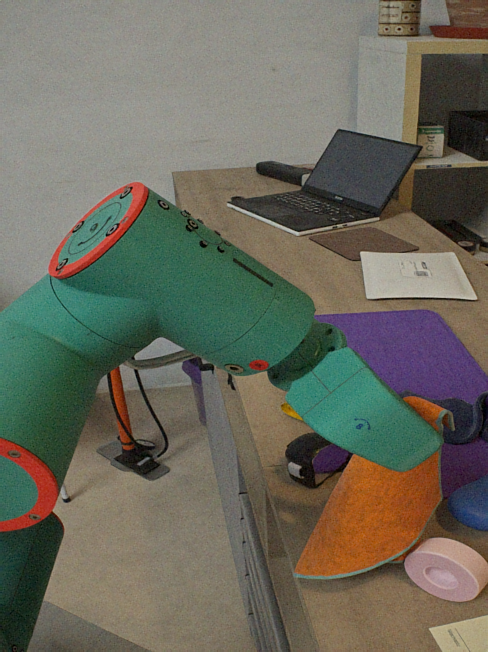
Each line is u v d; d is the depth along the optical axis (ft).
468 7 5.571
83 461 7.348
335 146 5.843
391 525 1.824
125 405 6.863
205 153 7.183
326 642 1.815
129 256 1.185
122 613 5.408
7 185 7.070
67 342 1.298
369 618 1.887
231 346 1.347
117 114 6.821
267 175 6.648
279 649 2.764
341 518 1.840
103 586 5.688
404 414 1.303
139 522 6.440
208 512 6.551
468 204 7.522
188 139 7.072
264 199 5.768
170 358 1.568
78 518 6.504
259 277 1.338
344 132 5.808
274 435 2.750
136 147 7.043
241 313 1.309
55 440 1.085
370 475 1.771
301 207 5.505
